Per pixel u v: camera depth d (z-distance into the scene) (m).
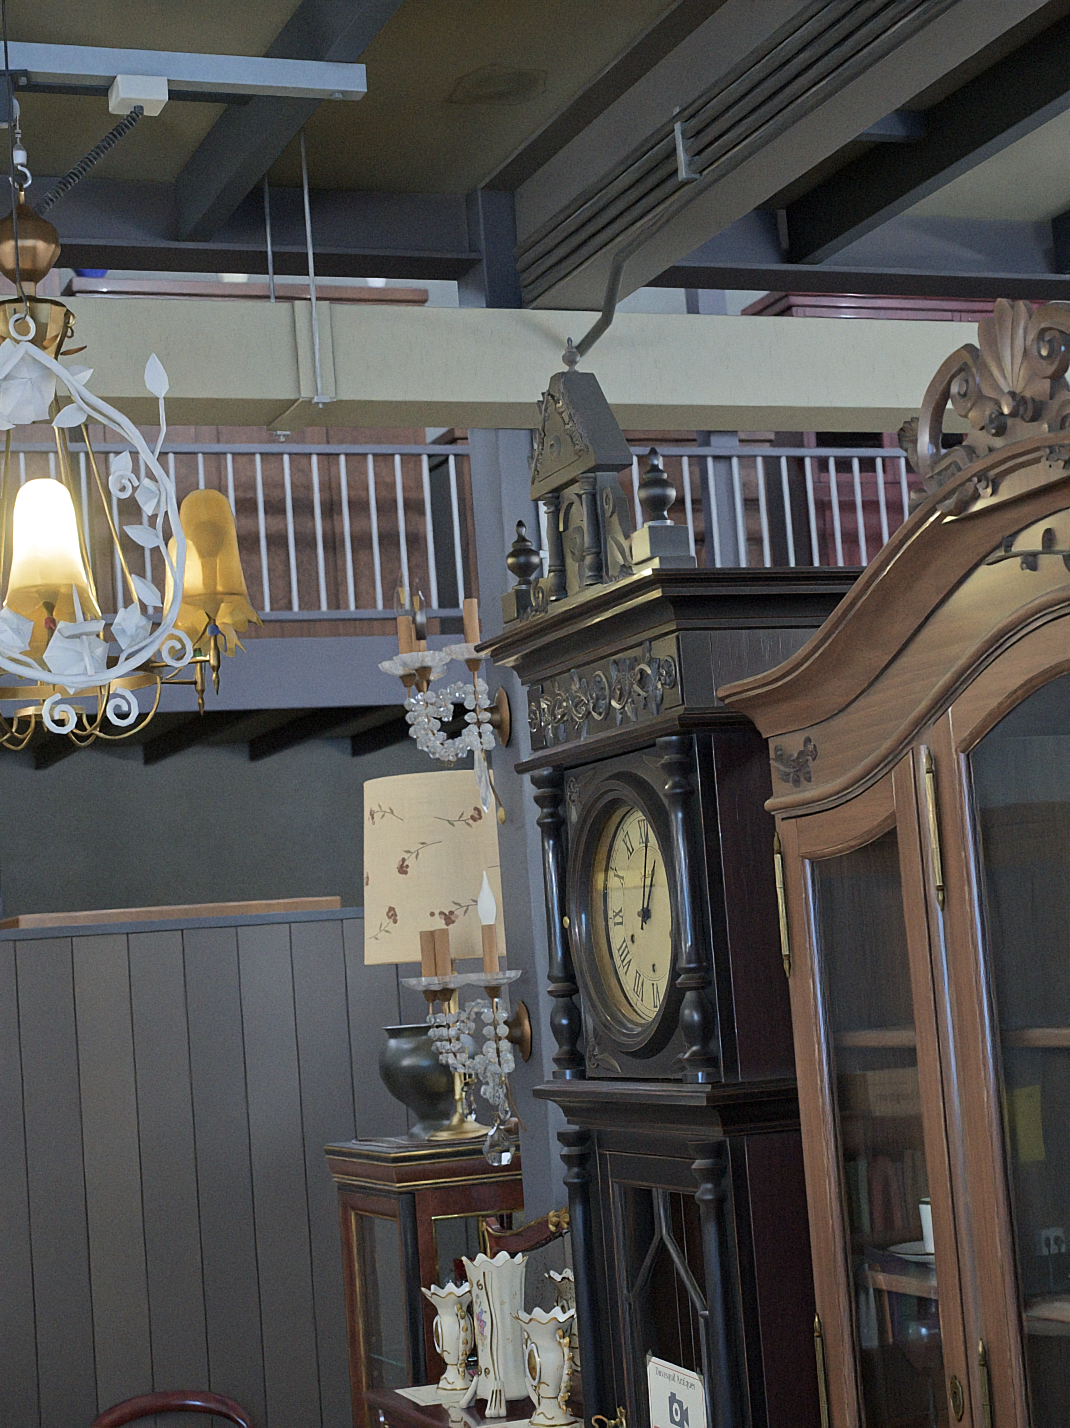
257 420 4.339
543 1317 3.934
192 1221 6.804
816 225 4.781
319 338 4.219
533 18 3.839
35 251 3.409
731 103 3.594
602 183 4.008
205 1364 6.770
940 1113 2.514
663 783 3.123
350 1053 7.025
